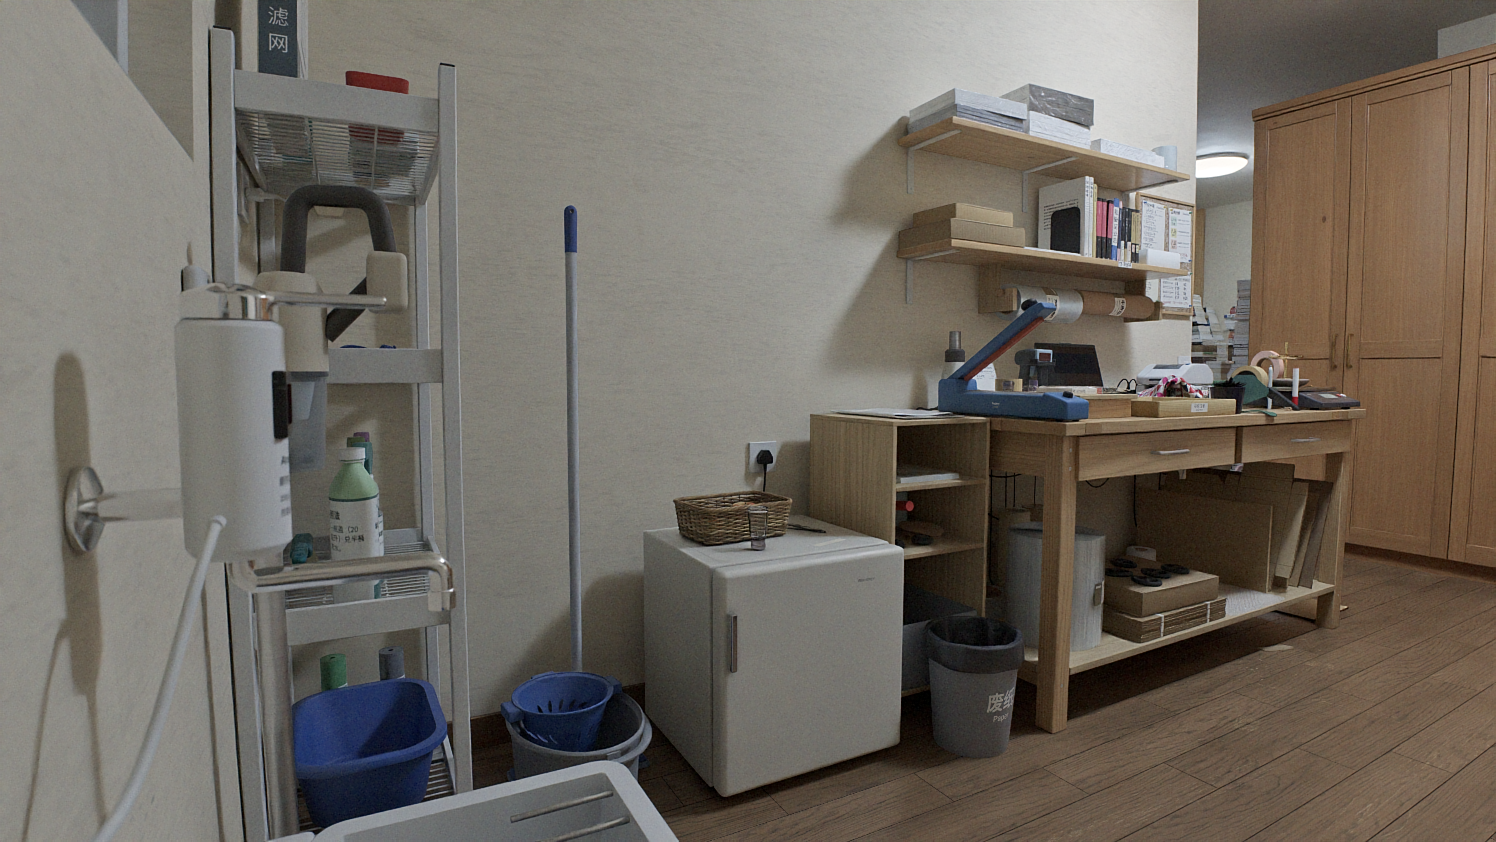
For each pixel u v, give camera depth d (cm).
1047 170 246.2
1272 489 248.6
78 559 47.7
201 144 90.6
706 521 165.2
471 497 168.6
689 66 188.1
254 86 97.6
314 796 115.0
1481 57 291.9
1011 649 165.1
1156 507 272.4
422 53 158.1
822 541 171.4
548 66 171.2
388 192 152.9
